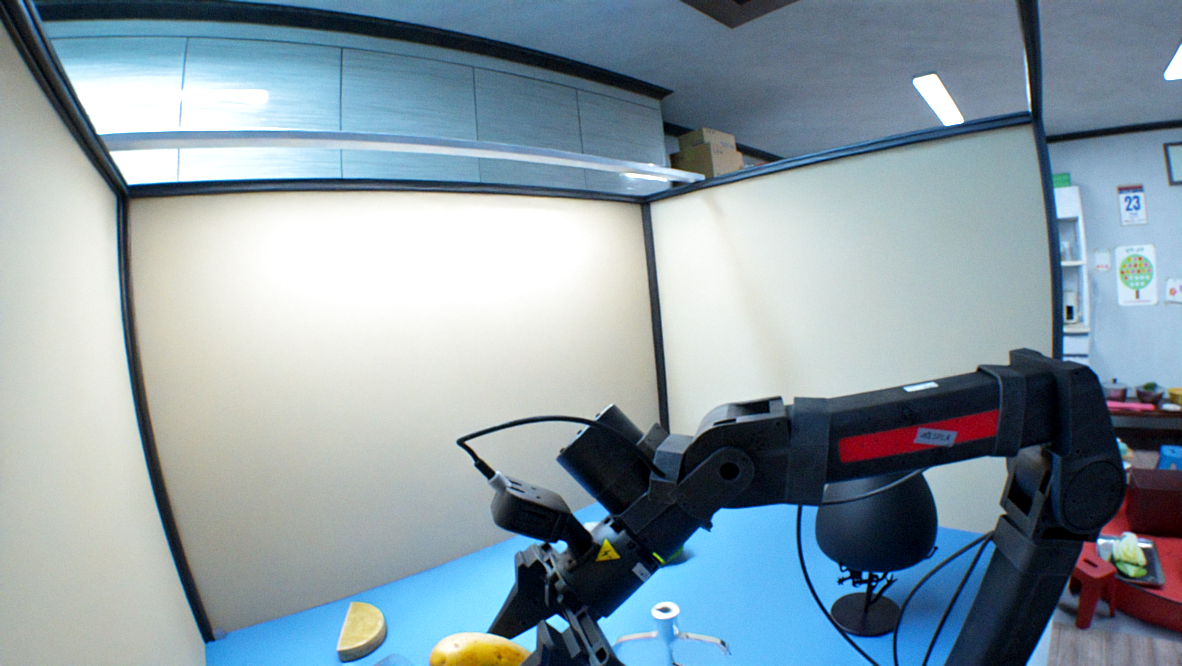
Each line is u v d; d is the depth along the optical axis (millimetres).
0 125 189
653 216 1315
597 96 1859
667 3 1351
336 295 818
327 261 807
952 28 1363
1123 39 1118
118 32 809
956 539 746
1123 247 2226
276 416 745
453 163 1470
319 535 781
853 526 553
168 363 629
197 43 954
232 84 1031
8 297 216
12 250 223
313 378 790
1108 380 2389
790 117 2492
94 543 304
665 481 312
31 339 252
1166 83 1341
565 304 1153
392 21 1269
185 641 498
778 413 297
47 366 279
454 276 971
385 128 1324
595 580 315
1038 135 591
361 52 1259
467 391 988
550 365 1124
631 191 1972
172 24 901
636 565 319
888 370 882
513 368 1060
